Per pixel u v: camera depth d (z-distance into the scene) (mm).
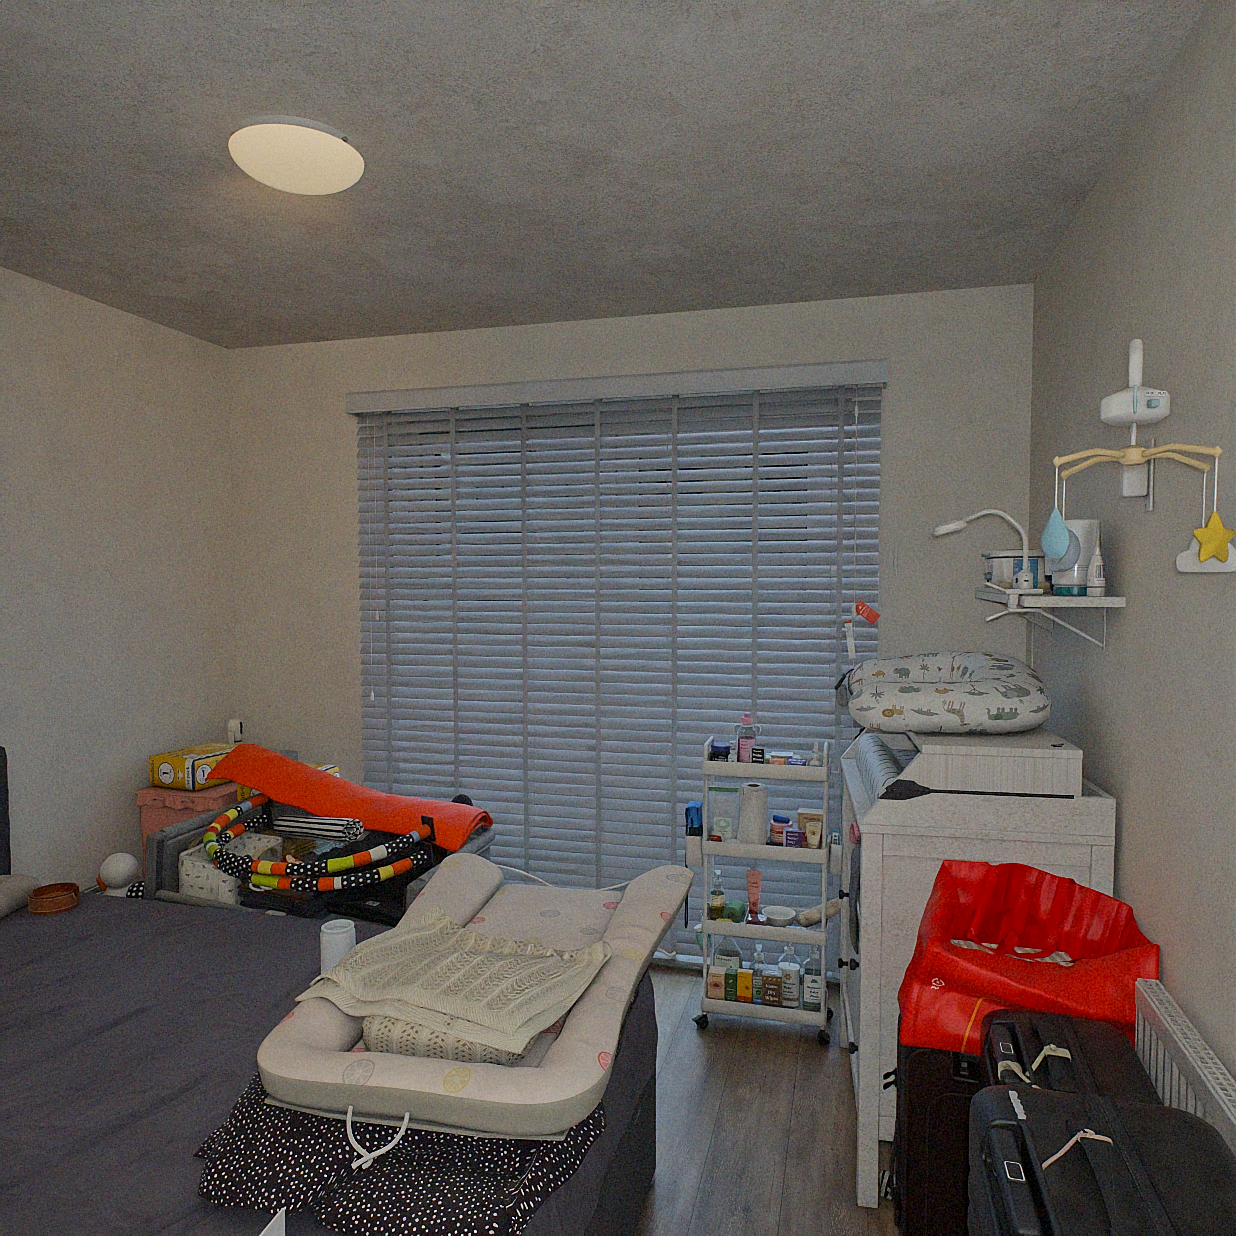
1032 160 2000
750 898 2834
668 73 1651
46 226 2366
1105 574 1875
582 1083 1202
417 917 1802
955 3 1451
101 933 2194
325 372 3530
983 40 1551
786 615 3065
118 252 2556
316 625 3599
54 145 1922
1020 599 1935
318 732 3622
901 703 2009
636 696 3218
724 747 2808
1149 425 1712
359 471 3512
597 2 1447
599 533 3195
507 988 1439
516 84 1687
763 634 3070
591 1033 1335
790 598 3038
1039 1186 976
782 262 2648
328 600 3579
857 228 2390
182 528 3406
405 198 2195
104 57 1597
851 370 2899
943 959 1678
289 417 3583
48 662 2844
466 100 1744
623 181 2103
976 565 2927
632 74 1654
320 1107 1237
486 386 3237
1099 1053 1430
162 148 1936
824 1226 1934
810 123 1835
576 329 3248
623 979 1533
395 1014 1380
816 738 3032
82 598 2967
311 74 1652
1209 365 1426
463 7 1459
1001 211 2280
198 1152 1341
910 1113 1718
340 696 3586
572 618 3254
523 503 3268
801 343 3039
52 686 2859
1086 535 1915
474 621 3347
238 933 2190
